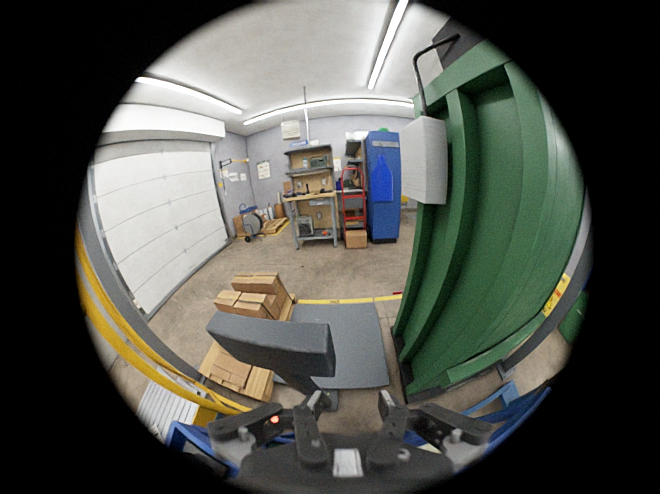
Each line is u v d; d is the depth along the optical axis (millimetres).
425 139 312
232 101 1477
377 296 1467
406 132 401
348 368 790
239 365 713
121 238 617
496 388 319
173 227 1621
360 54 867
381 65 1064
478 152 238
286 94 1825
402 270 1804
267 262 2280
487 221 276
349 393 670
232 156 3111
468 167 265
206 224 2463
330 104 2526
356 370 771
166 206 1427
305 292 1619
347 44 680
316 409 72
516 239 149
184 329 998
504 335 281
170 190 1458
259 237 3394
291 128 2930
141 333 288
